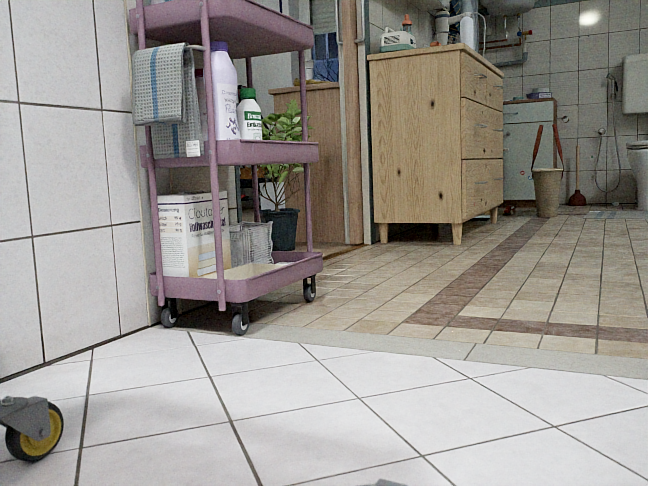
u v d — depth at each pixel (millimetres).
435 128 2574
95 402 968
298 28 1479
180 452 783
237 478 712
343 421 858
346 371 1067
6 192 1086
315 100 2832
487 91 2961
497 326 1316
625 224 3144
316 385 1004
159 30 1303
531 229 3090
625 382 963
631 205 4299
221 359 1163
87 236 1255
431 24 3624
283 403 933
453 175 2566
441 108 2552
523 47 4550
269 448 785
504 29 4530
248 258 1729
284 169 2703
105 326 1305
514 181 4457
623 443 759
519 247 2477
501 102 3345
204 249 1411
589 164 4533
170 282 1357
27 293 1128
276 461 749
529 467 710
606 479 677
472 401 912
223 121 1279
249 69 1673
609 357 1085
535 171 3631
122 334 1352
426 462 732
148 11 1289
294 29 1461
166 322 1394
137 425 873
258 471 726
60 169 1192
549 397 915
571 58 4496
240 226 1702
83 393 1010
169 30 1306
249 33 1366
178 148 1260
